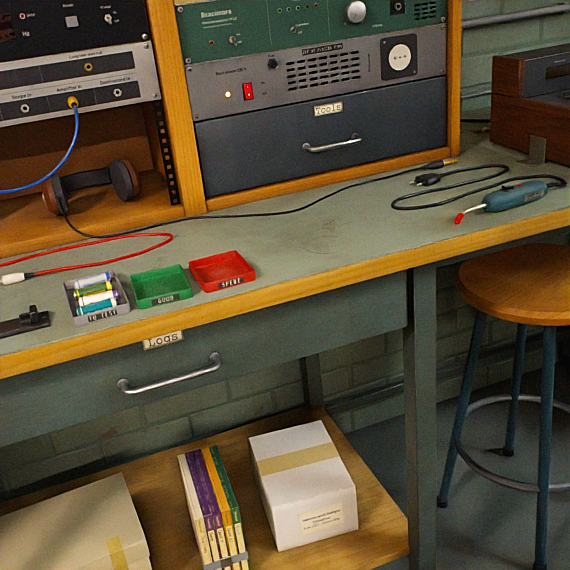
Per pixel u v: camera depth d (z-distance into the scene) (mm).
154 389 864
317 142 1173
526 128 1202
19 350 784
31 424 859
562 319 1167
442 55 1196
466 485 1654
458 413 1471
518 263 1364
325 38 1110
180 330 880
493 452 1749
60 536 1199
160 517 1431
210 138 1104
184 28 1027
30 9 946
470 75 1575
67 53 985
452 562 1455
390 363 1836
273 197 1179
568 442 1751
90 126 1285
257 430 1659
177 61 1029
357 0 1104
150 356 880
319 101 1145
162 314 830
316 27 1097
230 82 1084
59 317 848
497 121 1274
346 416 1856
